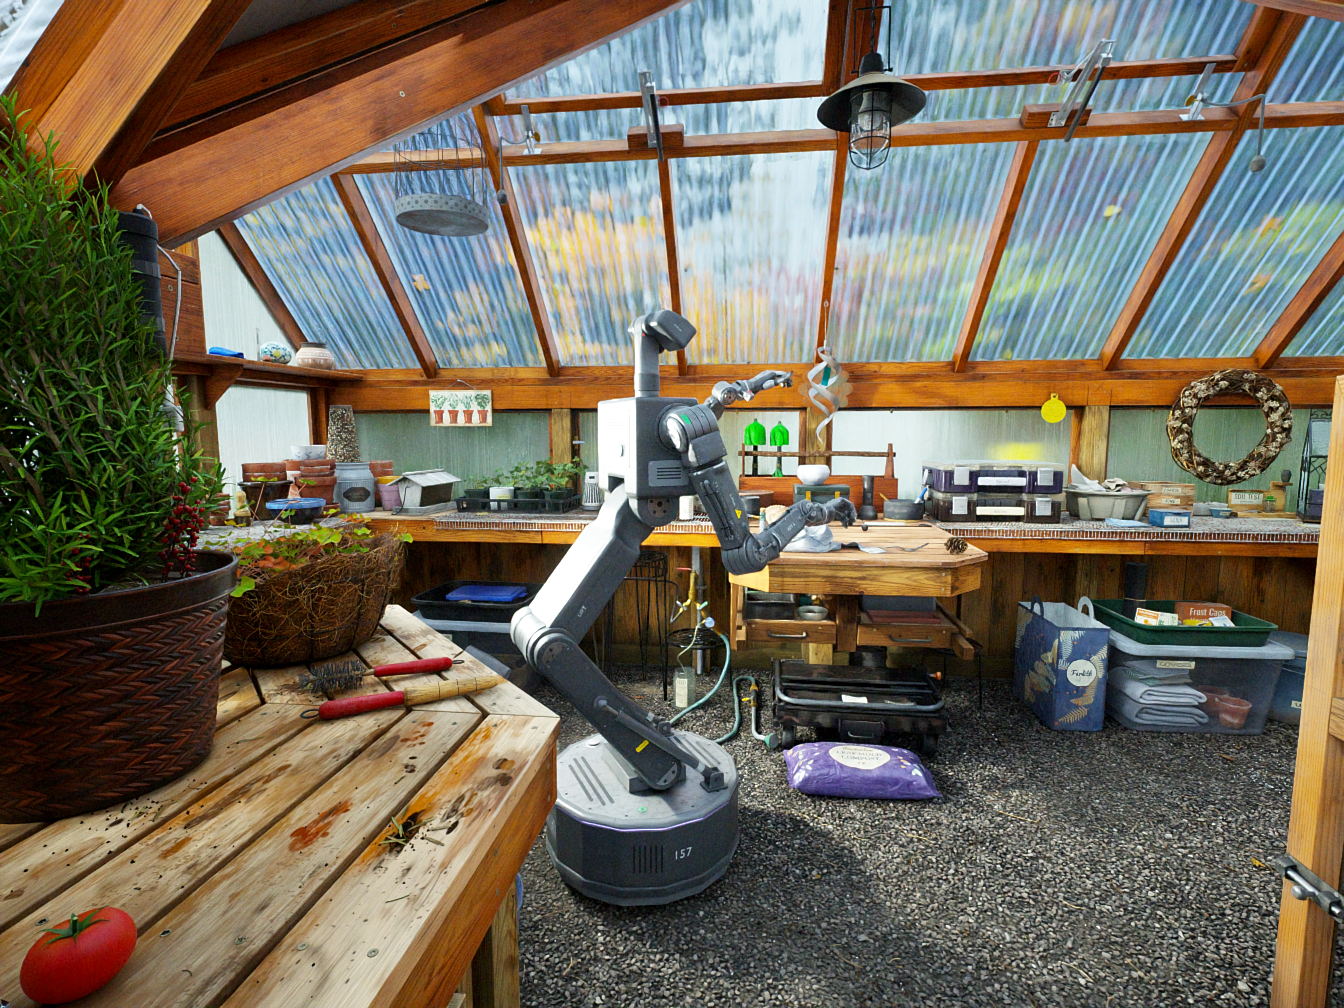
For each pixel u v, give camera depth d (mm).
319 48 986
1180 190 2336
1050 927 1560
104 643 637
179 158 933
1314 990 938
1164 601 2830
